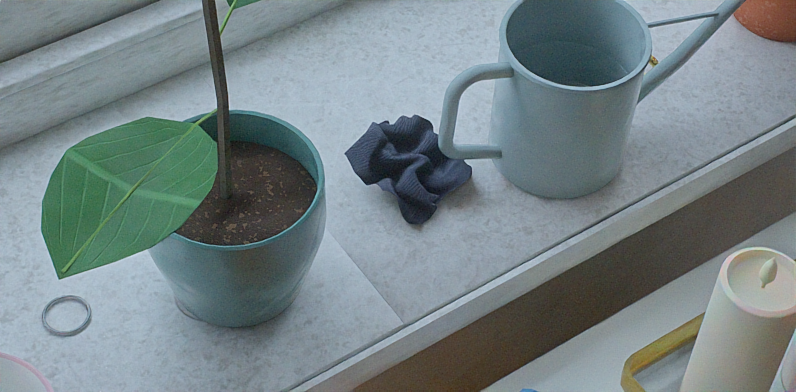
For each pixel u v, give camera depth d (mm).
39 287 1072
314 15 1269
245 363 1036
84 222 864
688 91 1228
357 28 1261
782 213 1517
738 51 1262
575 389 1117
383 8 1279
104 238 857
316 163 1010
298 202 1020
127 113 1186
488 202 1141
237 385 1025
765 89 1233
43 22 1131
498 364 1360
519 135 1108
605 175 1140
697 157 1181
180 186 884
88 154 894
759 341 999
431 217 1129
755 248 1014
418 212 1125
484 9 1283
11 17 1110
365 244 1110
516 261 1105
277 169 1037
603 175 1137
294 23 1260
